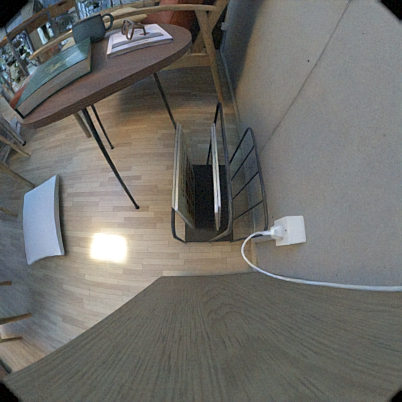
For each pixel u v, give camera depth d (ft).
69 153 2.228
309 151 0.958
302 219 1.062
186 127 2.491
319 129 0.819
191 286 1.094
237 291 0.897
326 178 0.817
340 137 0.656
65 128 2.378
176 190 1.039
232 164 2.362
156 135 2.410
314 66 0.679
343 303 0.395
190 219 1.550
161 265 1.913
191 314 0.559
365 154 0.506
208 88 2.836
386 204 0.407
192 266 1.941
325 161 0.812
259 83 1.585
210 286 1.083
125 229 1.991
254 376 0.184
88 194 2.068
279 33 0.875
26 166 2.086
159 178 2.215
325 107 0.715
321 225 0.869
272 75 1.254
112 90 0.527
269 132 1.537
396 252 0.329
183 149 1.280
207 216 1.944
